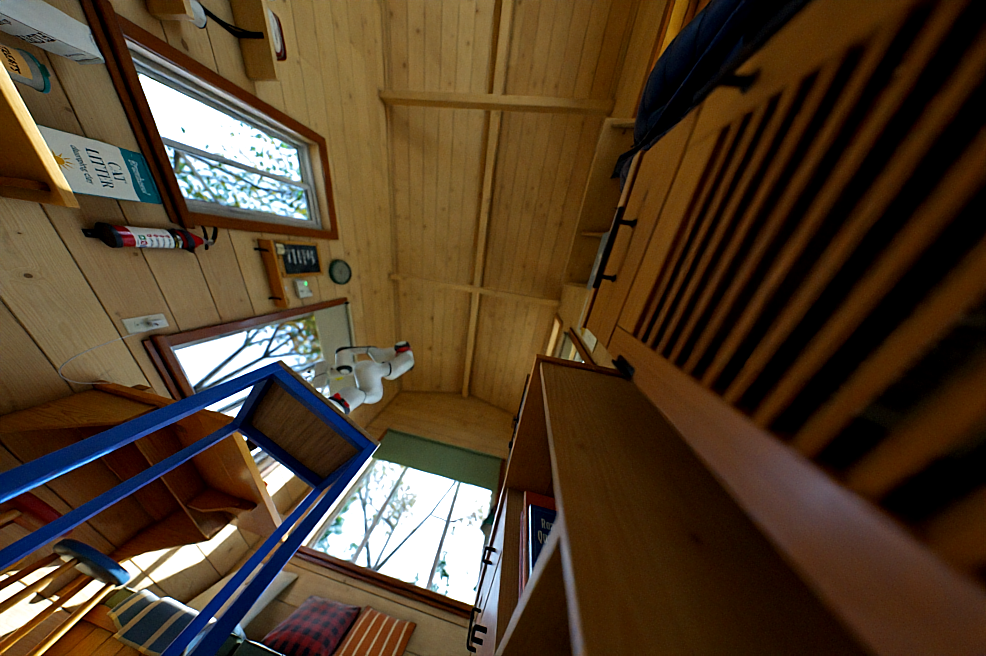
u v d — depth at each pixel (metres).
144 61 0.919
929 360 0.132
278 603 1.444
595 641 0.141
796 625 0.160
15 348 0.745
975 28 0.125
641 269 0.304
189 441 0.923
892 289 0.265
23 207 0.718
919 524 0.086
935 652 0.073
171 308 1.066
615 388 0.450
